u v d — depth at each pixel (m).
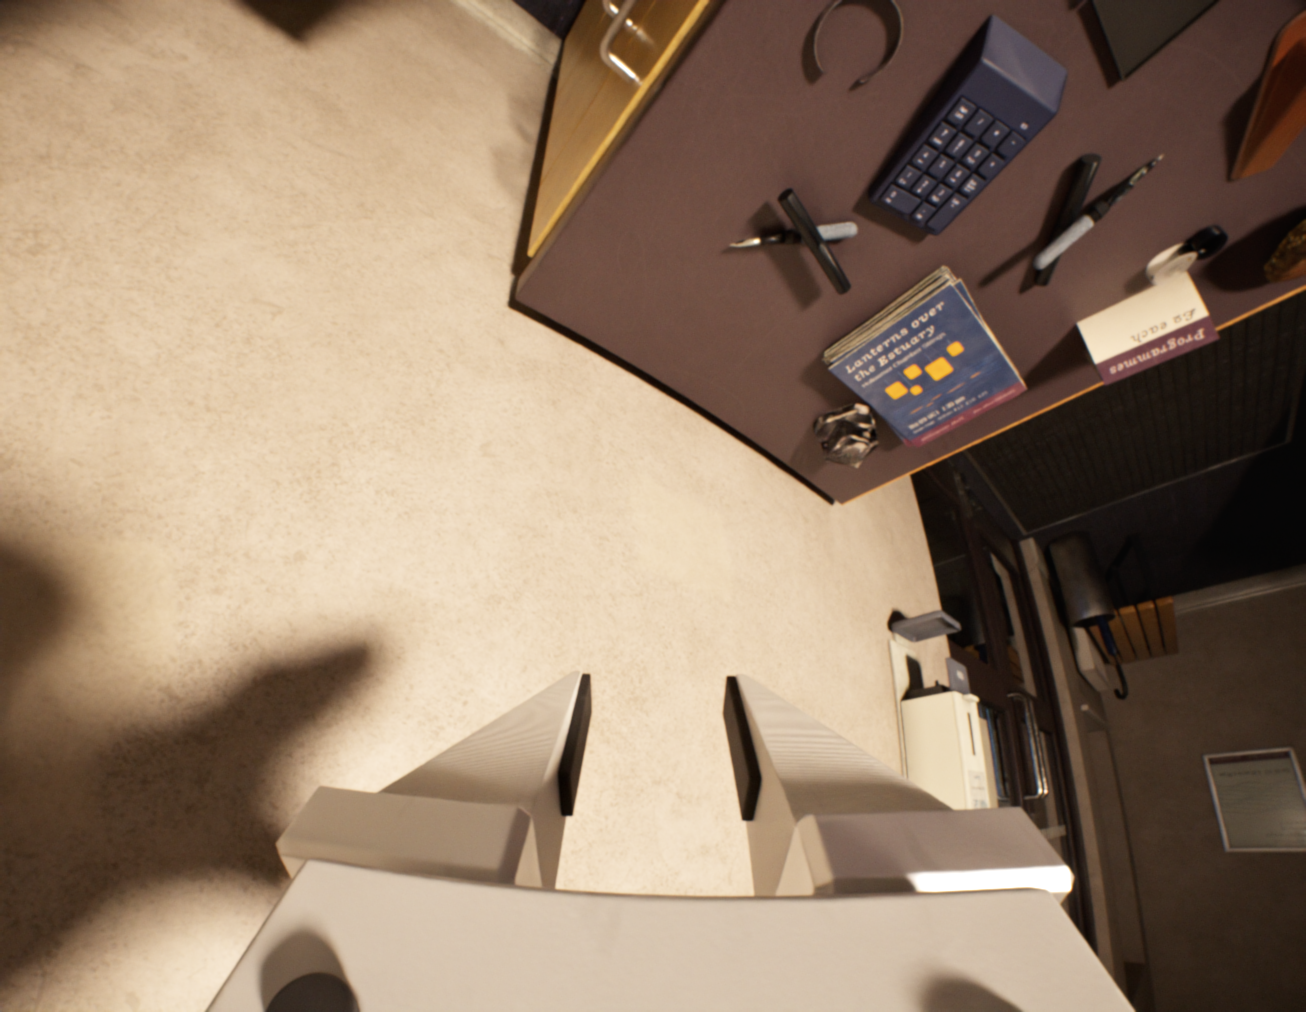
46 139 0.287
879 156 0.329
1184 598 2.703
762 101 0.306
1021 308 0.429
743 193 0.374
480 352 0.481
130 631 0.270
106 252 0.300
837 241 0.402
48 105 0.292
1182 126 0.264
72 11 0.314
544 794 0.071
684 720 0.507
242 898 0.270
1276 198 0.286
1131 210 0.323
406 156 0.496
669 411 0.629
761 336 0.518
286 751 0.308
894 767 0.749
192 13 0.381
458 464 0.435
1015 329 0.453
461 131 0.564
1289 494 1.706
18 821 0.217
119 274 0.303
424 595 0.389
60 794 0.231
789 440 0.676
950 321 0.433
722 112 0.316
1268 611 2.329
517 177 0.601
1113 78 0.250
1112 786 2.704
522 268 0.551
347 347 0.399
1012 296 0.419
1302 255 0.289
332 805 0.058
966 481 1.983
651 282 0.468
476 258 0.513
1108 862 1.966
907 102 0.291
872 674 0.770
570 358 0.552
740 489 0.673
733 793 0.522
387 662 0.361
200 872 0.262
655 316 0.508
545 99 0.713
